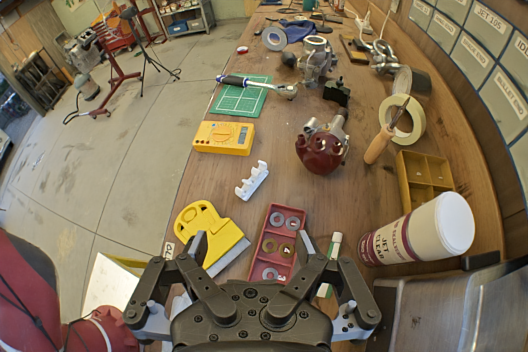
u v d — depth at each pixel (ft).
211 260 0.976
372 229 1.010
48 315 0.437
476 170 0.754
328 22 2.392
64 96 9.111
